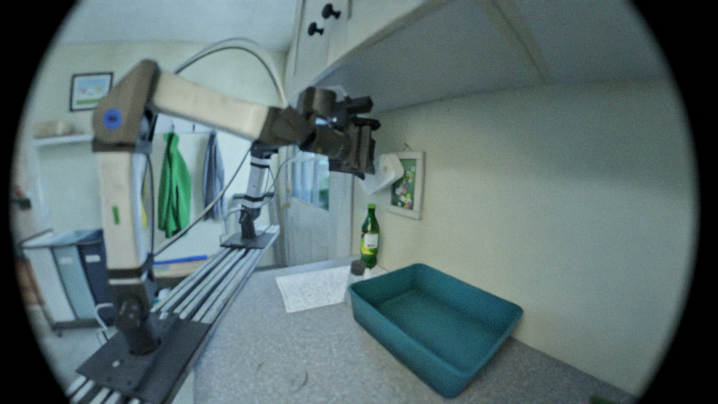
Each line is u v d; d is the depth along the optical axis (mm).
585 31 128
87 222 1047
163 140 1364
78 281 802
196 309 403
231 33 1314
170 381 198
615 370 177
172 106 221
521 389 240
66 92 762
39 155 710
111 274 187
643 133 164
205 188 1548
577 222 277
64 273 734
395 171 552
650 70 120
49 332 646
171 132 1334
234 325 413
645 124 159
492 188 432
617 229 214
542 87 301
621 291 199
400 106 628
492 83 352
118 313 189
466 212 495
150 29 953
